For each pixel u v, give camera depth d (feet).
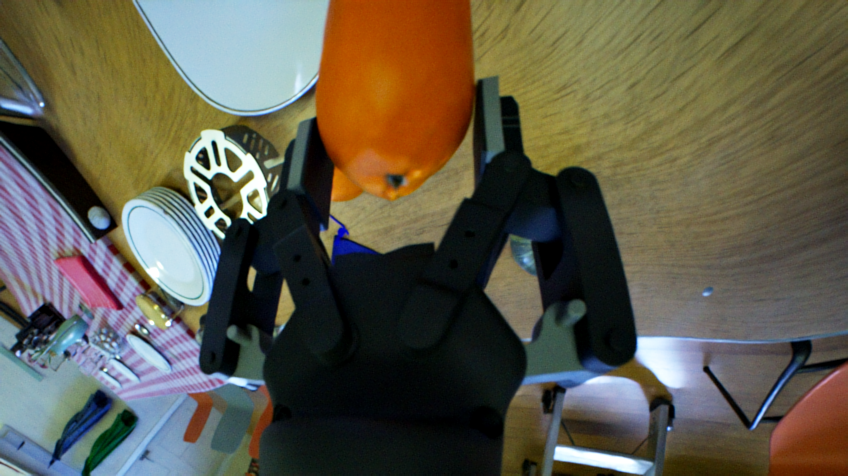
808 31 0.321
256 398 8.097
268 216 0.245
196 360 2.264
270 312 0.323
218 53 0.475
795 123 0.351
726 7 0.318
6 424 5.001
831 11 0.315
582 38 0.346
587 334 0.186
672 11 0.323
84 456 6.930
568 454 3.268
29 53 0.665
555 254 0.235
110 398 7.221
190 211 0.905
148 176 0.851
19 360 5.000
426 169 0.239
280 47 0.441
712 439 2.880
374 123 0.189
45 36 0.620
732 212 0.418
